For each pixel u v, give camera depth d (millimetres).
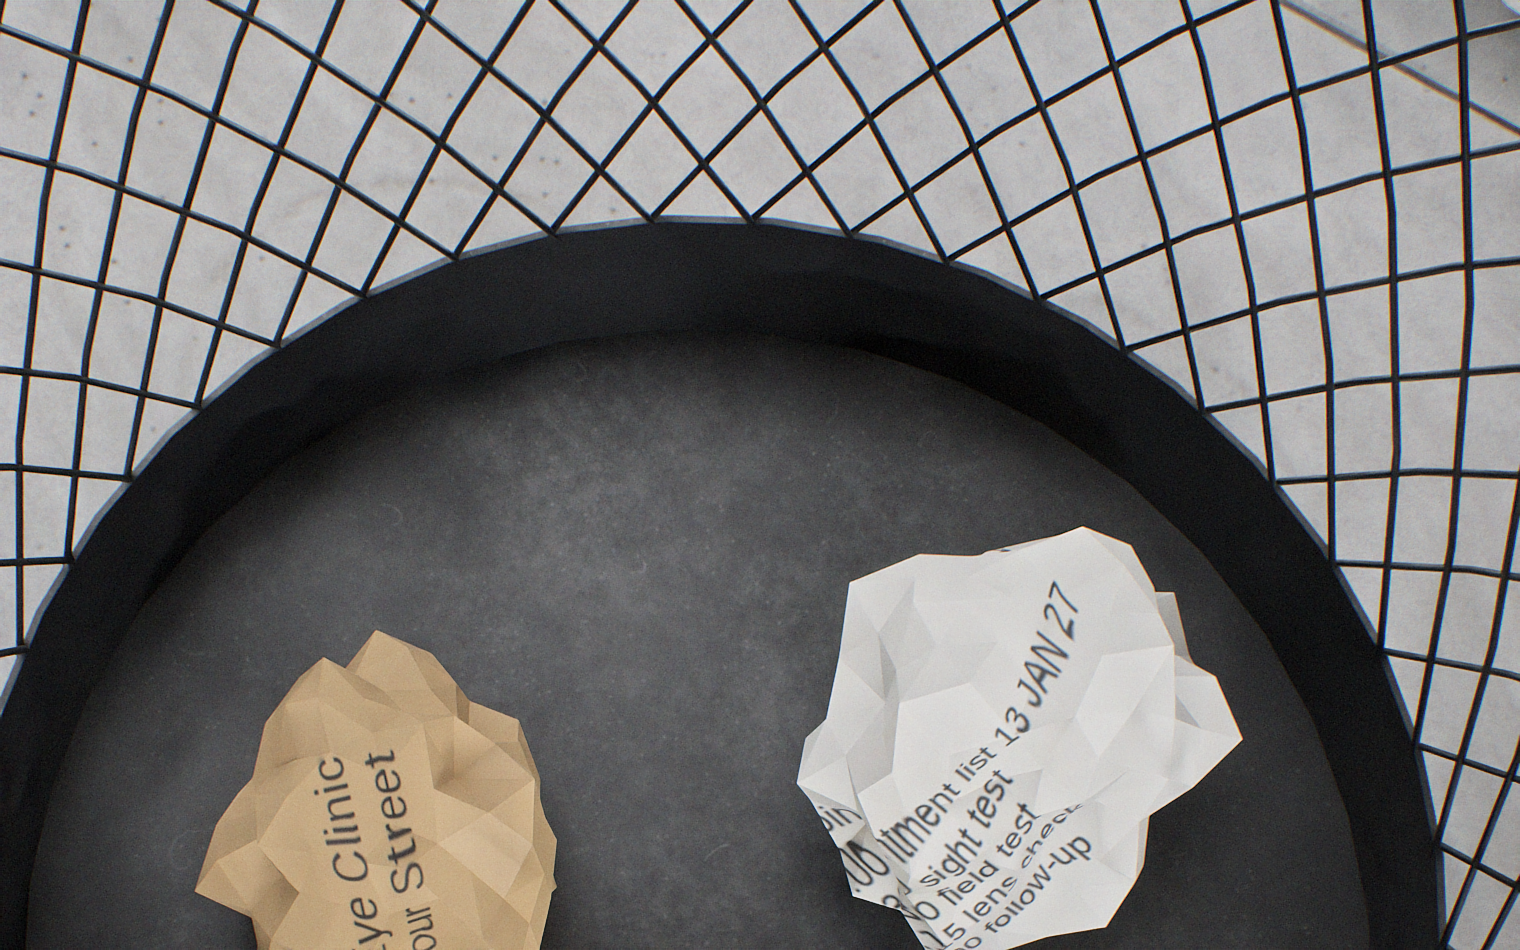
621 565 616
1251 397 633
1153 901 602
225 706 609
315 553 616
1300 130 515
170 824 603
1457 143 646
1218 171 644
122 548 594
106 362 631
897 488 621
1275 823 606
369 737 565
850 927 600
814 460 622
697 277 612
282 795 562
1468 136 486
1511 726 618
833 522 619
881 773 563
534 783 566
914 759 559
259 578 615
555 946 599
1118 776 564
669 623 614
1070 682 559
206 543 616
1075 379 606
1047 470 622
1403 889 585
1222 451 591
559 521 618
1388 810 588
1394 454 546
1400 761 580
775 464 621
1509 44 652
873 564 617
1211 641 614
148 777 605
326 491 619
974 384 624
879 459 622
